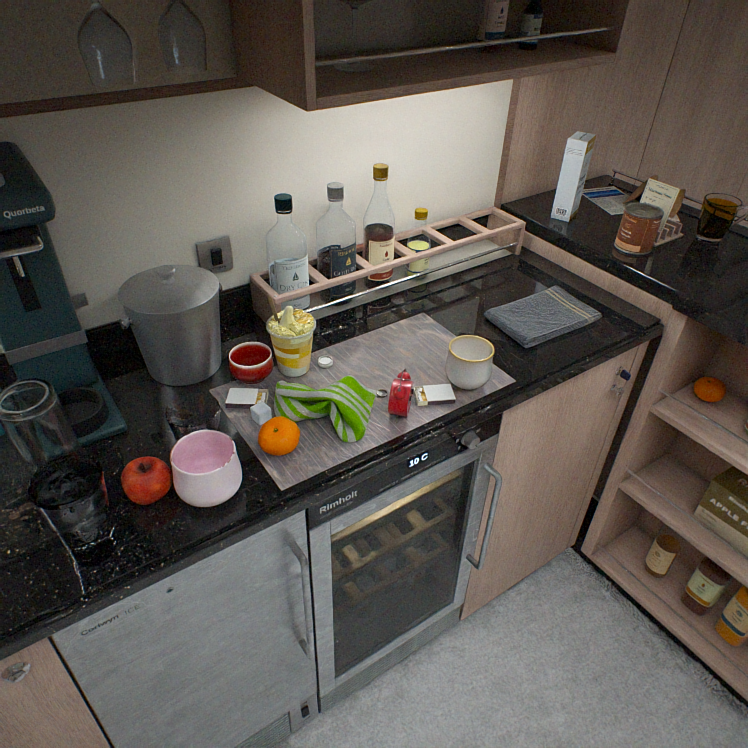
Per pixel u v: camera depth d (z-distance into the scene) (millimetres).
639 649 1735
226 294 1321
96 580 836
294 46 904
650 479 1681
